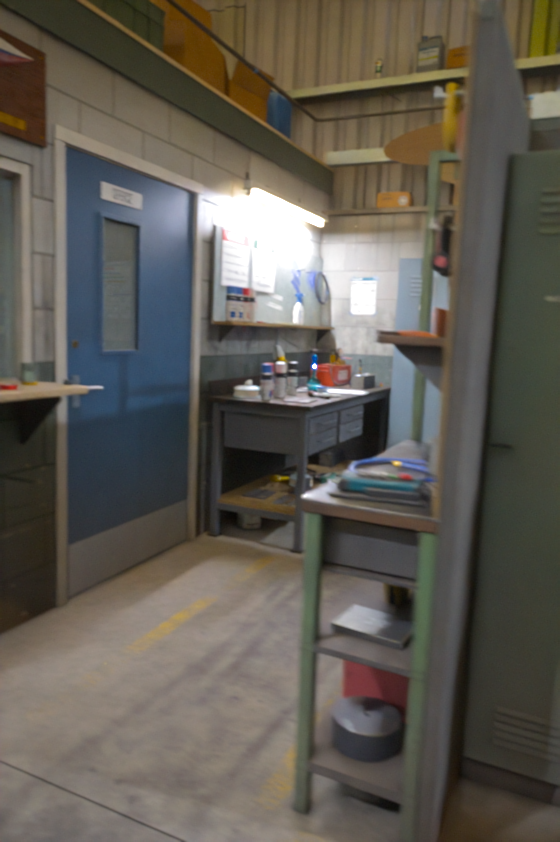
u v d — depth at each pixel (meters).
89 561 3.162
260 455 4.769
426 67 4.923
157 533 3.663
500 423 1.765
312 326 4.974
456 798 1.856
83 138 2.840
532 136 2.089
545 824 1.771
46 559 2.896
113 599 3.092
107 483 3.230
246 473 4.591
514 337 1.727
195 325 3.786
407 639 1.724
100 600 3.076
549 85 4.786
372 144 5.347
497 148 1.517
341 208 5.536
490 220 1.526
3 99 2.441
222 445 4.242
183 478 3.856
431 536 1.534
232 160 4.019
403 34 5.151
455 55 4.802
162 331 3.527
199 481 4.019
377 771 1.715
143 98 3.202
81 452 3.039
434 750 1.578
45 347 2.774
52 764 1.930
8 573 2.706
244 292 4.057
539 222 1.672
